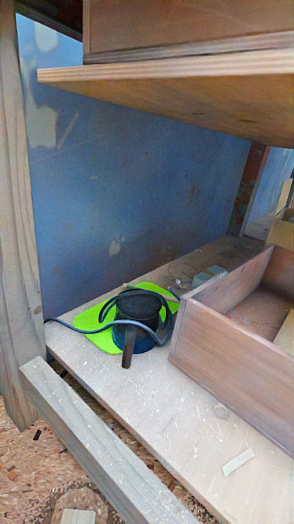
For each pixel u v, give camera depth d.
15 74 0.275
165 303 0.472
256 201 1.731
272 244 0.707
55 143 0.474
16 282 0.372
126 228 0.736
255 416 0.365
